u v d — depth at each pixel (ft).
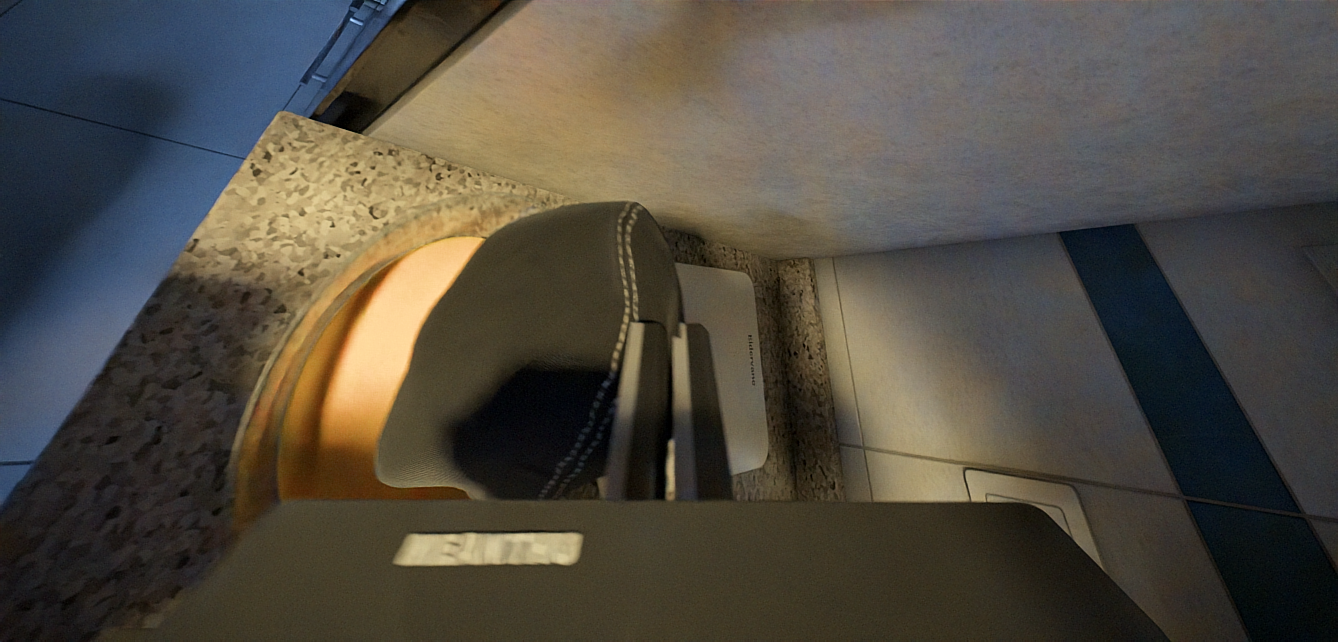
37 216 2.407
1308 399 1.018
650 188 1.339
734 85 0.840
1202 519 1.038
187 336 0.809
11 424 2.112
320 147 1.064
